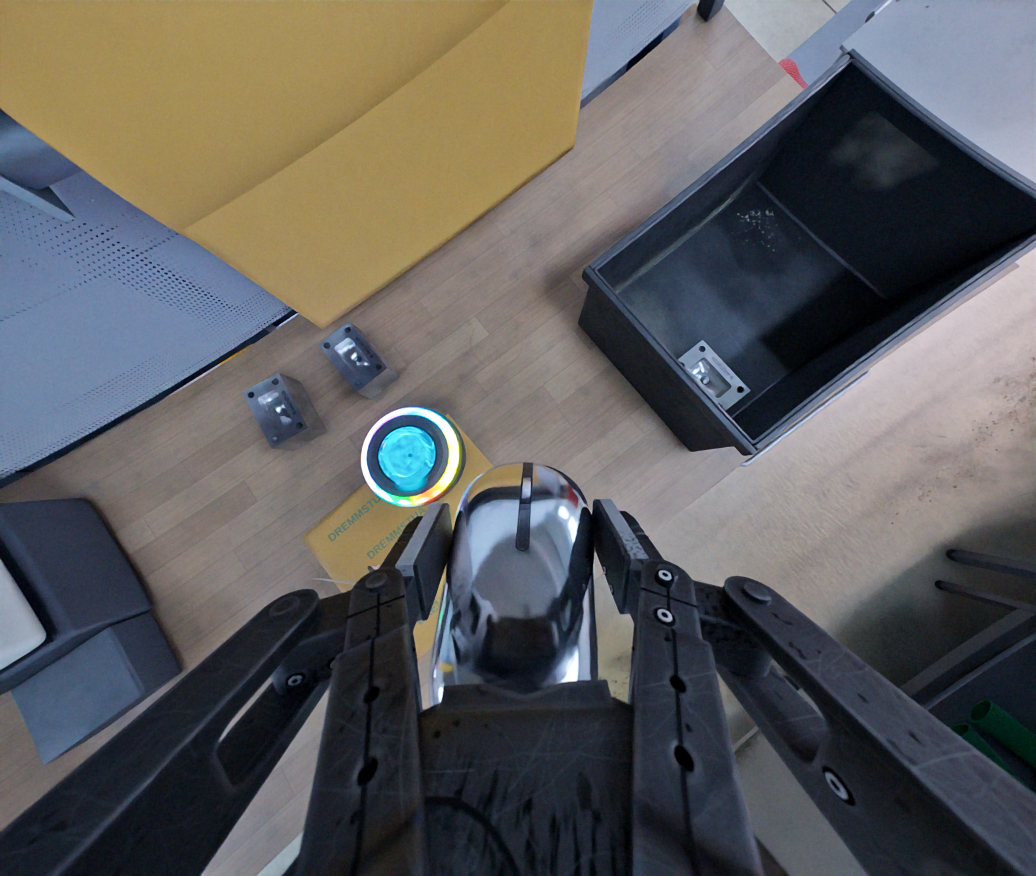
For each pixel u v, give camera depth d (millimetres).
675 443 435
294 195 234
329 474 446
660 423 440
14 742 418
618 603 89
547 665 86
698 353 408
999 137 464
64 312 332
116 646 388
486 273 478
